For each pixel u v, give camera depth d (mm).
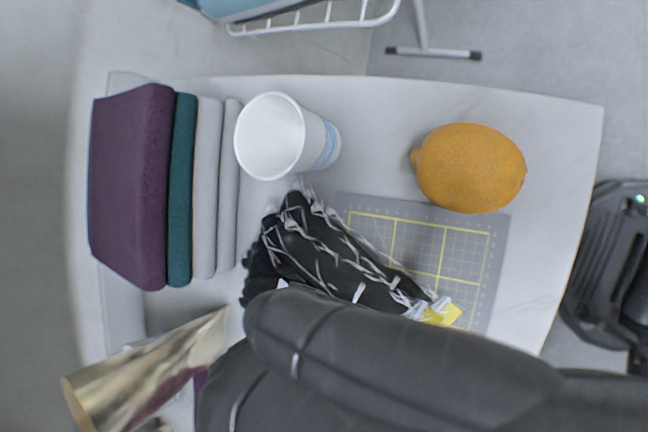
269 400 55
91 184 362
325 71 992
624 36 749
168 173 324
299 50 851
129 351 321
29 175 360
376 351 52
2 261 337
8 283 347
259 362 64
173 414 578
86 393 247
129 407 273
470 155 213
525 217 255
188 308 496
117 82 434
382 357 51
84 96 409
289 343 59
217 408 59
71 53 370
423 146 243
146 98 281
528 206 253
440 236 292
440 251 293
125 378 285
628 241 642
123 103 306
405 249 310
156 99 283
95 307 491
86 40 383
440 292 294
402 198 311
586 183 225
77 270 453
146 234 302
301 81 358
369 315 61
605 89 815
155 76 510
